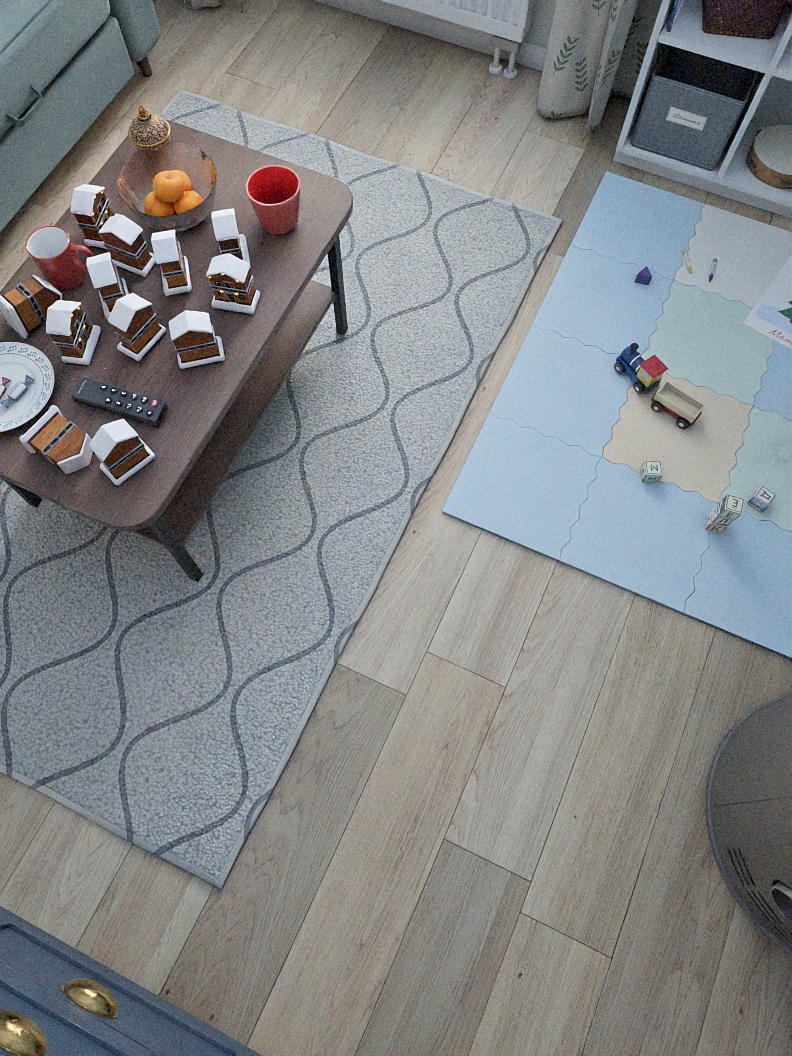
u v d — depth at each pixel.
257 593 1.779
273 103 2.393
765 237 2.168
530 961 1.497
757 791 1.388
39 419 1.384
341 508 1.857
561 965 1.494
